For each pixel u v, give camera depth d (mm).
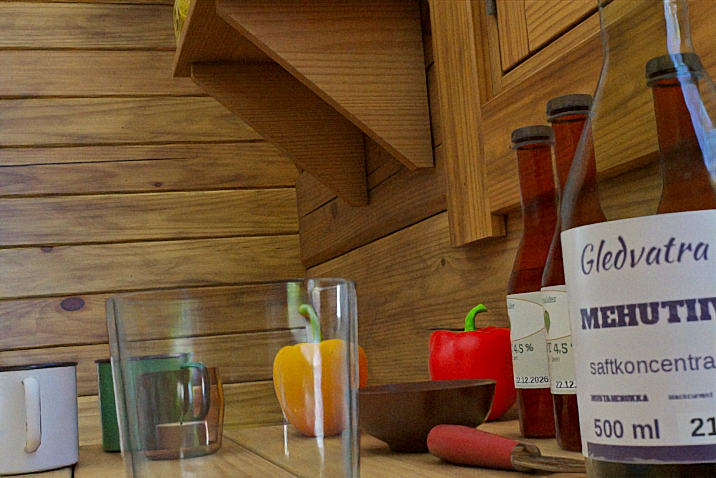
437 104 1170
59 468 774
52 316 1798
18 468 753
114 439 874
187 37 1300
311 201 1821
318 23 1164
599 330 305
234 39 1324
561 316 638
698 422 286
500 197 966
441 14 1087
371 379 1501
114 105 1874
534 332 724
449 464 620
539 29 903
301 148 1438
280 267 1919
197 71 1411
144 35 1905
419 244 1258
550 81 854
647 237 294
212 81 1415
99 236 1837
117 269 1838
